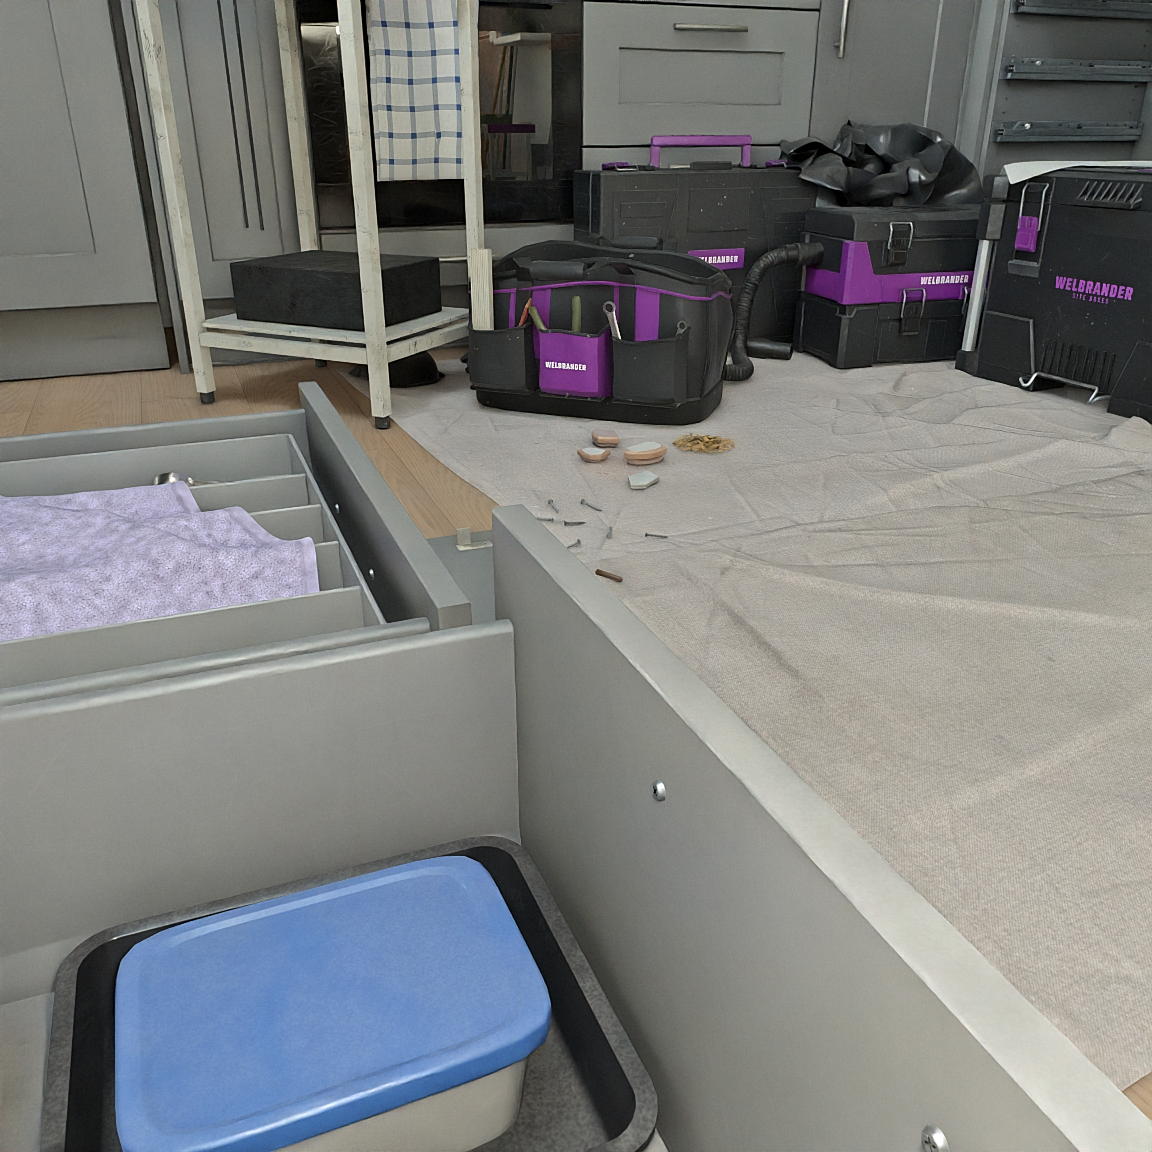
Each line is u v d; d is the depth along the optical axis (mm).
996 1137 234
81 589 714
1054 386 1984
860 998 280
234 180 2017
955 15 2454
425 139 2048
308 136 2030
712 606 1079
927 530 1282
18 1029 503
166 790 511
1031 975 613
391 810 568
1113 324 1782
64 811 495
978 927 649
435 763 567
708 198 2173
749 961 342
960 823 748
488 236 2241
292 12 1894
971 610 1069
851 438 1667
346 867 572
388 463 1559
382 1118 455
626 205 2116
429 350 2342
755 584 1126
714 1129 394
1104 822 743
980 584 1130
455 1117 456
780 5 2284
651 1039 446
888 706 889
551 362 1709
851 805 762
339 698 528
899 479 1445
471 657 548
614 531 1292
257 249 2082
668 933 407
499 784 589
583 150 2246
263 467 1046
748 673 948
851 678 928
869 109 2474
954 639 1012
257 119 1990
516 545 523
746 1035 353
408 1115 457
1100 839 725
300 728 526
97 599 713
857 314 2103
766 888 322
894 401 1864
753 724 860
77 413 1831
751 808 323
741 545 1233
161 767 505
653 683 384
